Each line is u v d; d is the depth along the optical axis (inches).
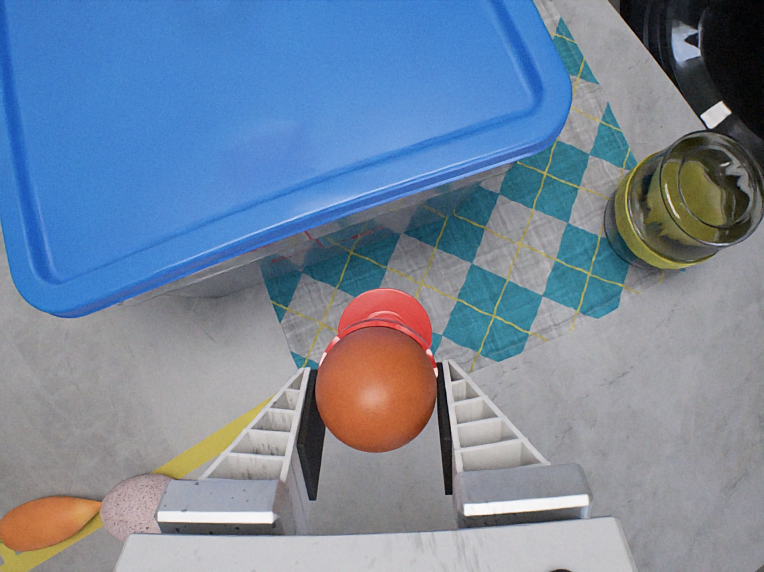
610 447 17.64
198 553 4.08
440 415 6.02
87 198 10.72
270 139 10.75
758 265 18.16
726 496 17.30
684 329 18.00
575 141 18.79
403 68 10.83
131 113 10.90
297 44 10.96
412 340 6.11
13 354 18.54
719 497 17.31
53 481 17.99
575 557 3.82
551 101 10.29
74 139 10.88
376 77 10.82
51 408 18.28
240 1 11.13
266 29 11.02
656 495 17.40
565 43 19.22
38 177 10.81
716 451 17.50
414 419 5.52
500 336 18.12
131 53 11.06
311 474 5.84
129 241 10.59
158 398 18.23
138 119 10.88
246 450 5.70
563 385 17.92
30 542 16.28
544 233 18.44
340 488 17.74
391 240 18.57
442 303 18.28
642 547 17.22
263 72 10.91
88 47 11.12
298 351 18.24
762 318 17.95
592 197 18.35
